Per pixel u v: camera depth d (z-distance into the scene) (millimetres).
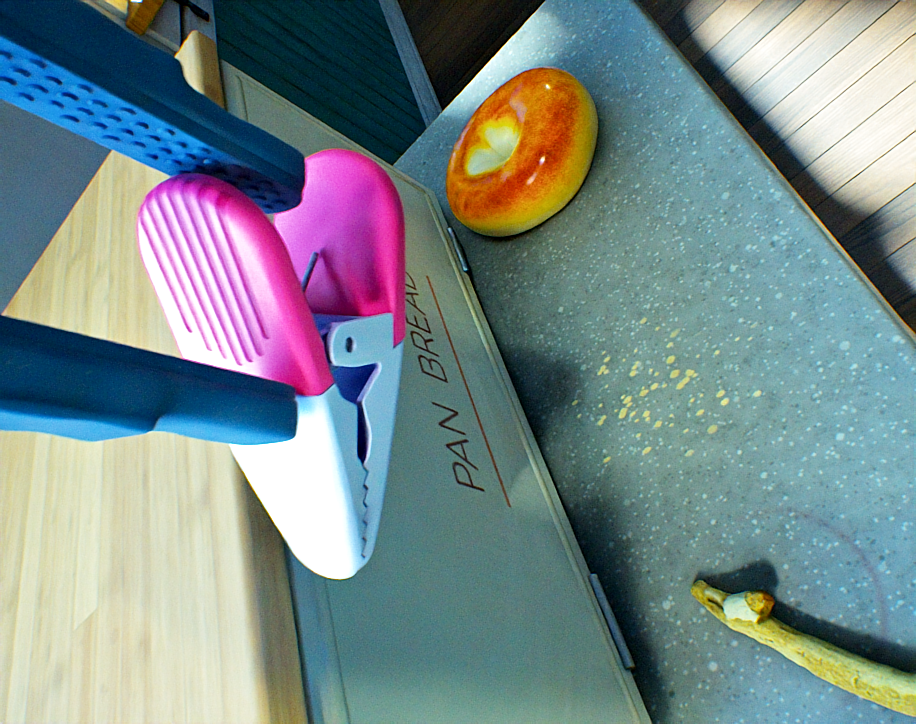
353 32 2242
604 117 479
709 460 357
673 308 398
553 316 455
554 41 539
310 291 201
